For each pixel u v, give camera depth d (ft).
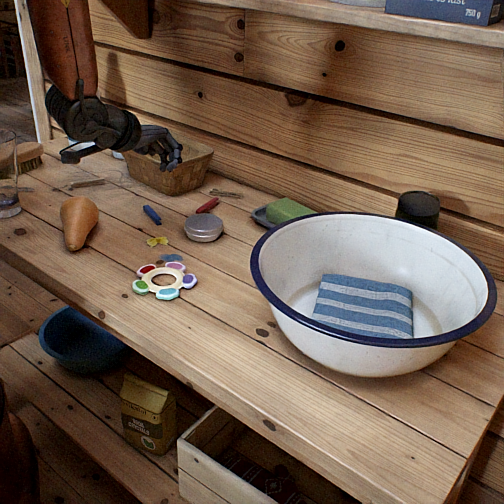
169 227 3.419
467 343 2.566
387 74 3.019
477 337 2.607
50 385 4.361
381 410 2.196
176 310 2.696
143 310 2.686
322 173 3.561
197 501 3.447
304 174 3.649
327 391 2.266
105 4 3.690
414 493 1.869
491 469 3.589
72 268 2.979
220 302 2.767
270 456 3.826
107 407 4.189
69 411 4.140
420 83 2.921
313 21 3.182
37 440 4.842
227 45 3.649
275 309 2.320
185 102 4.105
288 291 2.764
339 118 3.317
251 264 2.416
